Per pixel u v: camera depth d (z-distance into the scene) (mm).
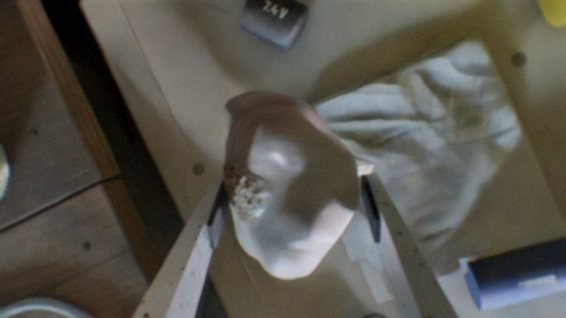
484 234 370
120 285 365
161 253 472
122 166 478
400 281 107
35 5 387
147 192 507
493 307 348
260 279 403
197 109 401
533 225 364
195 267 120
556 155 369
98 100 495
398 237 117
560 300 376
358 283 394
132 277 364
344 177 144
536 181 365
